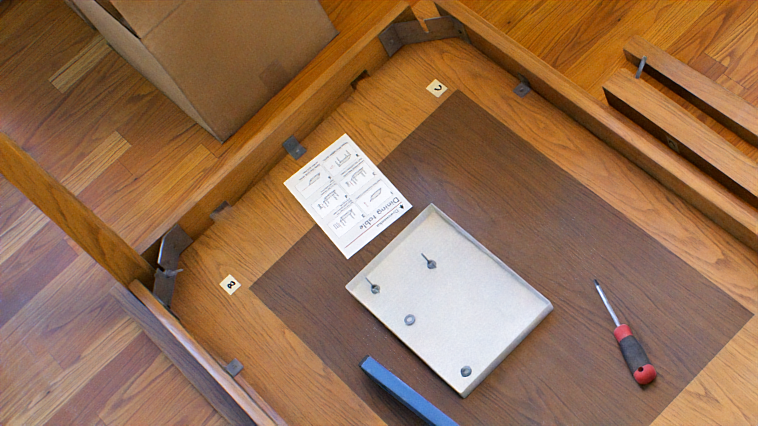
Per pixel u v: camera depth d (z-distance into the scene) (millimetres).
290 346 2295
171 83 2440
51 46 2800
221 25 2406
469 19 2438
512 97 2423
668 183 2236
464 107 2439
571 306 2199
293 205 2431
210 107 2492
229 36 2432
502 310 2224
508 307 2224
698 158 2250
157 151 2598
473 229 2314
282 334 2310
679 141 2258
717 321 2124
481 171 2365
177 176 2557
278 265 2378
